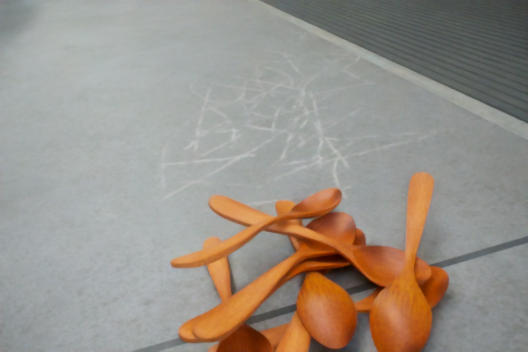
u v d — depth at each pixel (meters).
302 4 1.655
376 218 0.495
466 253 0.432
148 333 0.389
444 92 0.777
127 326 0.399
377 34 1.161
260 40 1.260
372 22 1.282
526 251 0.425
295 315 0.364
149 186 0.612
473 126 0.661
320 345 0.359
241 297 0.340
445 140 0.633
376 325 0.350
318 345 0.359
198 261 0.336
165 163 0.667
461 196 0.513
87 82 1.085
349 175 0.580
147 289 0.437
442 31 1.117
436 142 0.631
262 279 0.357
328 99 0.817
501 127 0.648
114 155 0.710
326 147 0.654
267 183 0.585
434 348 0.345
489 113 0.685
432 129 0.667
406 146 0.630
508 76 0.806
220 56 1.158
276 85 0.915
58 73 1.189
